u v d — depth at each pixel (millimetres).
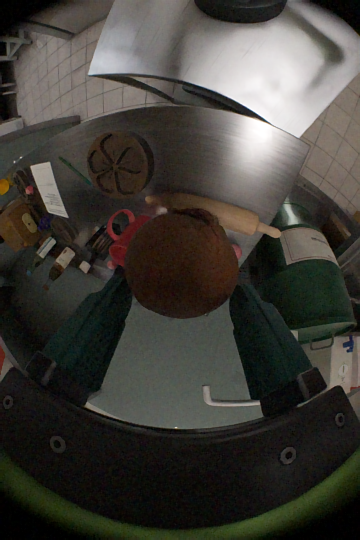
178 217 68
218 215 189
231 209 185
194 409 314
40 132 279
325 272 188
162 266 57
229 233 257
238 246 259
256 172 148
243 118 89
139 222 258
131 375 378
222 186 185
